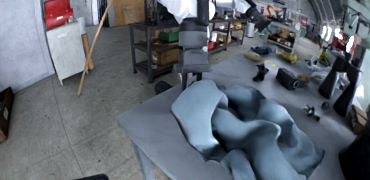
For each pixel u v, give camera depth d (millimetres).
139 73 2197
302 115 412
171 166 282
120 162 1034
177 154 307
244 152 256
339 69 411
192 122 270
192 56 426
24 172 724
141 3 5976
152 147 318
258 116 348
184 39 407
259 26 797
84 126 1289
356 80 313
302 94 526
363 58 761
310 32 10980
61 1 1662
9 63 1368
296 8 11071
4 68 1306
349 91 356
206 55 440
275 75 656
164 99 462
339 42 2860
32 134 1077
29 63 1700
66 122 1298
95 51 3050
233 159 224
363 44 740
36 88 1773
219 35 3298
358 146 169
